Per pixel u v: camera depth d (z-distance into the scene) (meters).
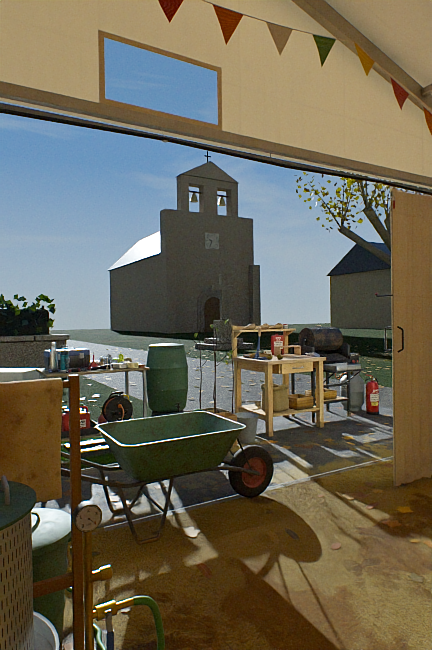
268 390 4.773
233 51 2.619
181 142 2.320
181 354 4.740
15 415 1.459
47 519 1.764
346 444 4.446
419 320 3.379
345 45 3.003
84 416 4.127
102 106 2.181
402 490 3.253
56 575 1.677
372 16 2.885
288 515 2.872
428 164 3.502
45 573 1.631
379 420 5.445
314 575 2.201
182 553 2.427
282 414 4.872
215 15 2.558
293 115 2.841
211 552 2.432
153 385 4.671
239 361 5.278
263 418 4.884
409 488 3.289
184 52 2.460
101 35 2.229
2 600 0.978
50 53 2.112
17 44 2.042
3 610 0.980
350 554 2.390
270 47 2.753
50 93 2.062
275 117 2.772
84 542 1.110
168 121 2.353
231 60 2.613
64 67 2.143
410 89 3.247
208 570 2.253
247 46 2.669
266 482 3.205
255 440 4.644
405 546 2.464
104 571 1.130
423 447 3.425
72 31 2.161
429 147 3.508
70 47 2.157
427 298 3.439
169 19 2.170
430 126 3.163
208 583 2.148
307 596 2.036
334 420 5.482
